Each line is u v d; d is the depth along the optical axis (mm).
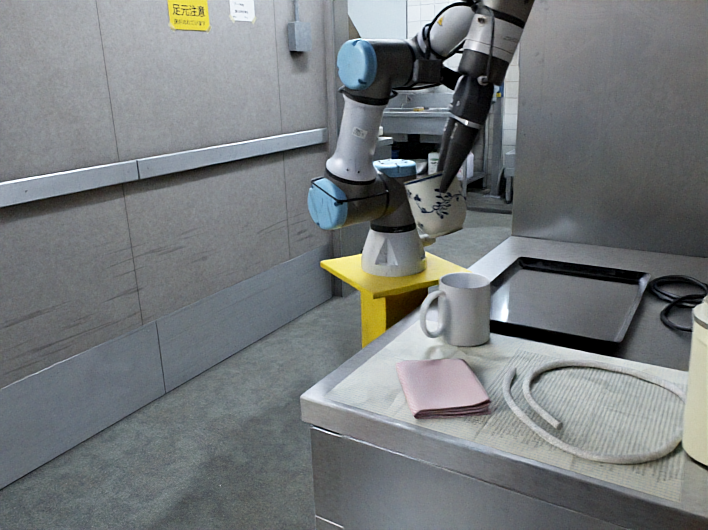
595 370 854
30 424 1949
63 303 1994
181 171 2348
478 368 870
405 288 1102
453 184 790
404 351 929
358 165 1021
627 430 713
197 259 2483
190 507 1792
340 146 1020
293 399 2363
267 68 2691
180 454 2043
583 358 889
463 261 3961
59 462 2020
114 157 2085
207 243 2519
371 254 1164
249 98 2618
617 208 1397
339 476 819
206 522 1730
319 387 832
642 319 1017
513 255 1379
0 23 1711
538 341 949
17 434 1916
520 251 1406
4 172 1775
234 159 2561
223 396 2401
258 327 2878
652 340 940
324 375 2541
